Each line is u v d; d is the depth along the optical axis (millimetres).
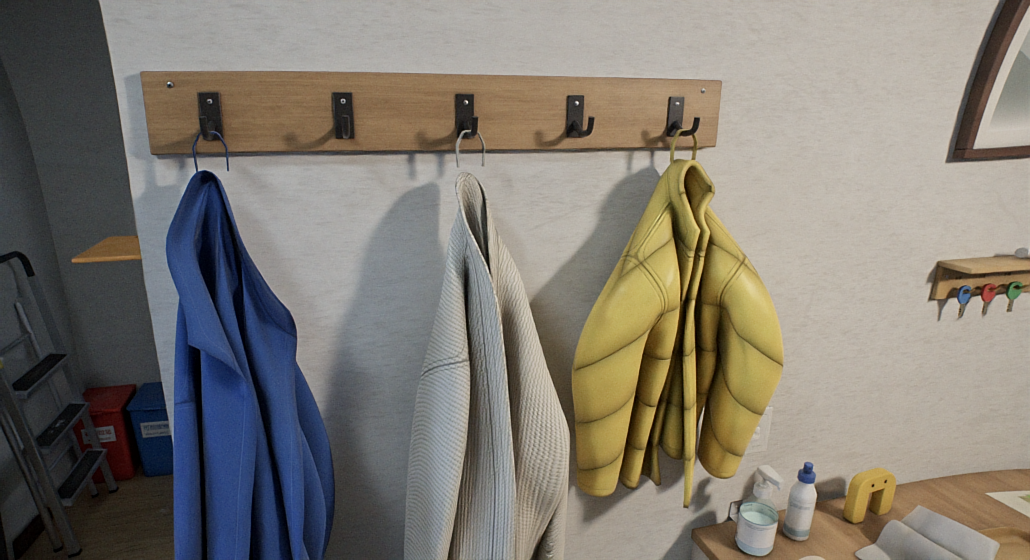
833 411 1079
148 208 696
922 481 1176
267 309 675
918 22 902
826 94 894
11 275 2328
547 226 834
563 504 812
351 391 825
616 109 795
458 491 735
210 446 643
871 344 1059
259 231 737
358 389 827
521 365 734
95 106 2569
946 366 1128
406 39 721
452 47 737
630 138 812
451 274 707
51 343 2584
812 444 1087
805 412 1060
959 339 1117
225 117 676
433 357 736
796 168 916
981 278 1070
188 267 625
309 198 741
